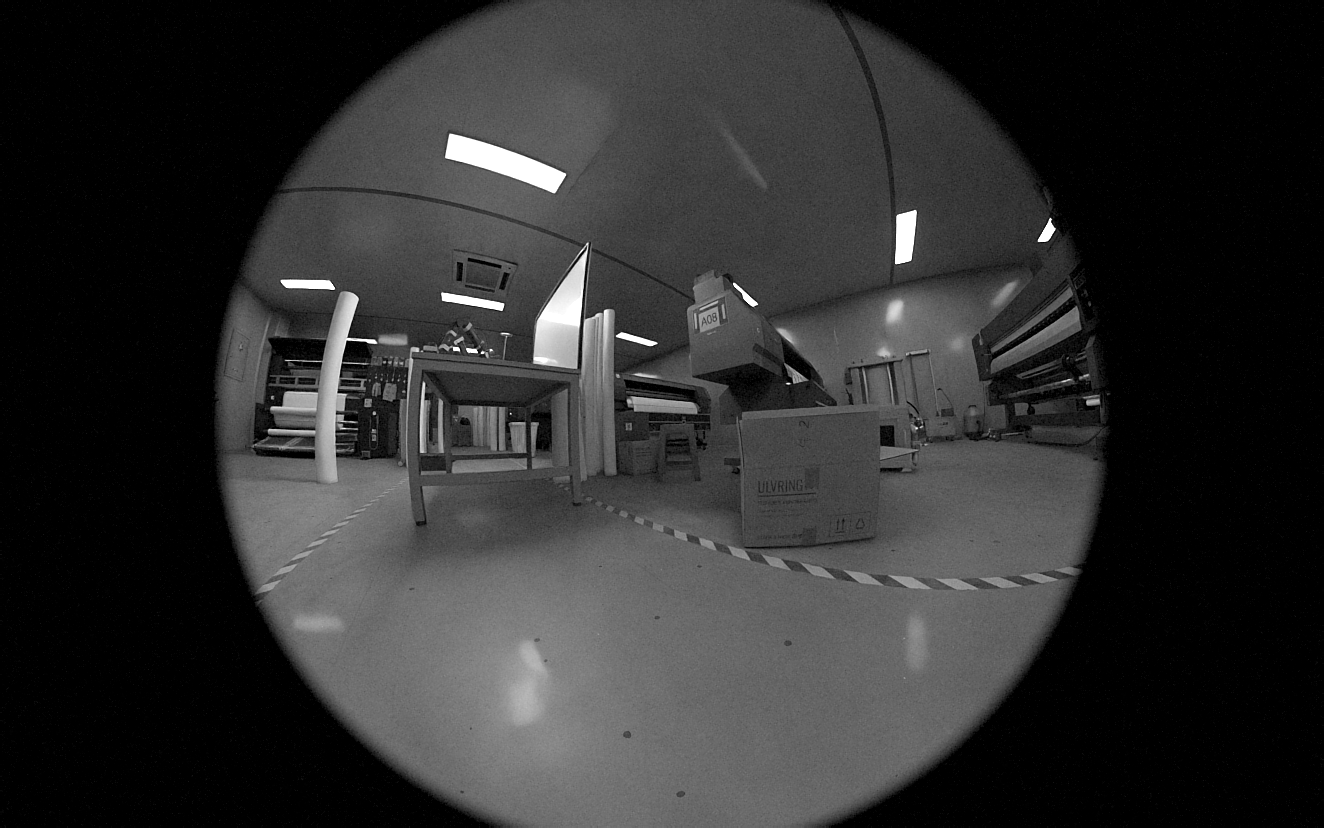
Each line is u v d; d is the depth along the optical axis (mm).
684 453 4243
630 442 2177
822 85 504
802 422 649
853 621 269
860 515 567
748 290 3755
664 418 3817
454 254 2067
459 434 7248
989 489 479
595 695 195
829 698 140
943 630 140
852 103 548
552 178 1498
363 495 774
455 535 655
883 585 329
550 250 2547
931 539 405
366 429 2199
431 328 3758
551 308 1910
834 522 593
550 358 1779
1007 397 983
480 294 3144
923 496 711
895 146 730
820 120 819
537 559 601
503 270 2674
